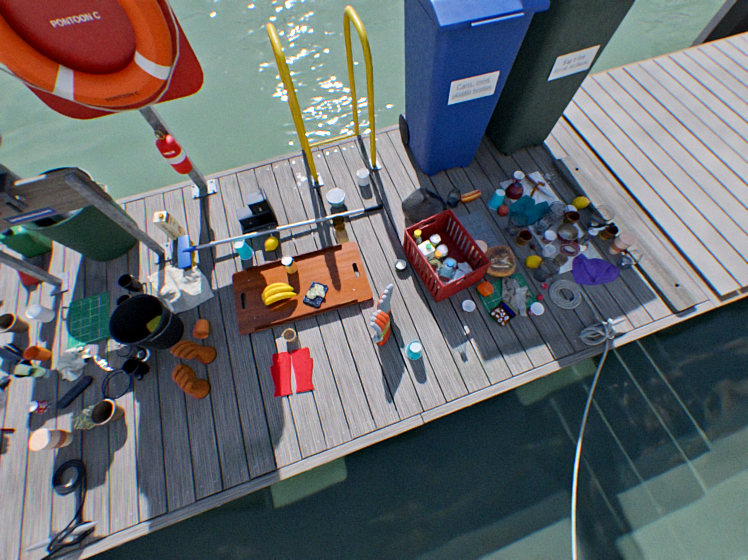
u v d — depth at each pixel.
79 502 1.472
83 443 1.573
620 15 1.569
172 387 1.673
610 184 2.167
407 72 1.867
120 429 1.595
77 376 1.688
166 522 1.435
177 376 1.489
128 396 1.658
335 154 2.318
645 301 1.823
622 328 1.762
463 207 2.109
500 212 2.032
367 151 2.325
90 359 1.741
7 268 1.979
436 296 1.795
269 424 1.593
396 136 2.381
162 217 1.877
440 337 1.758
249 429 1.585
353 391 1.651
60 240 1.730
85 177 1.456
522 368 1.683
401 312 1.820
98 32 1.339
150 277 1.932
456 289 1.794
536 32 1.604
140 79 1.438
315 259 1.929
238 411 1.628
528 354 1.712
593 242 1.986
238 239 1.966
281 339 1.768
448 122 1.817
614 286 1.864
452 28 1.323
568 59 1.687
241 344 1.760
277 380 1.670
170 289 1.867
